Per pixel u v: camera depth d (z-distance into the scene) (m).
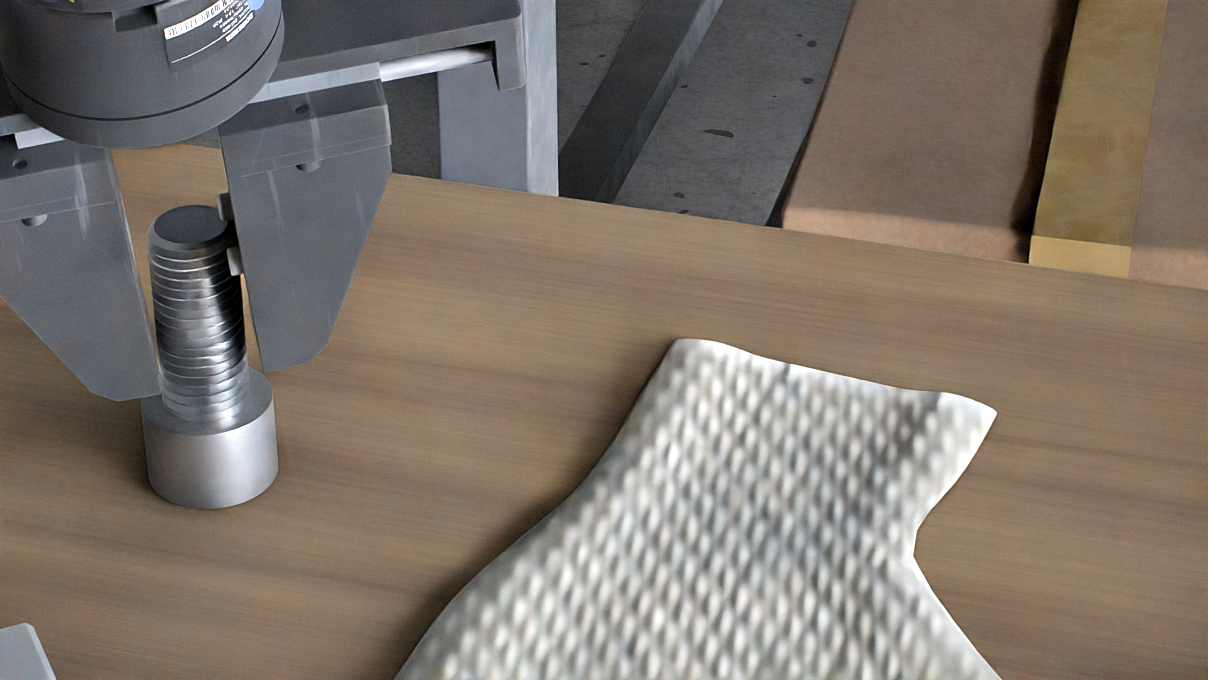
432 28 0.599
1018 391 0.717
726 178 2.388
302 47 0.597
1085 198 1.470
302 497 0.684
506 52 0.607
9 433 0.705
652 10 2.214
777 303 0.750
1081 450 0.696
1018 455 0.695
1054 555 0.663
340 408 0.713
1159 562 0.661
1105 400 0.713
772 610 0.645
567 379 0.722
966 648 0.634
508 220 0.783
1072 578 0.657
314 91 0.605
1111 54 1.594
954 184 1.489
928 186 1.488
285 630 0.644
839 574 0.655
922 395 0.710
